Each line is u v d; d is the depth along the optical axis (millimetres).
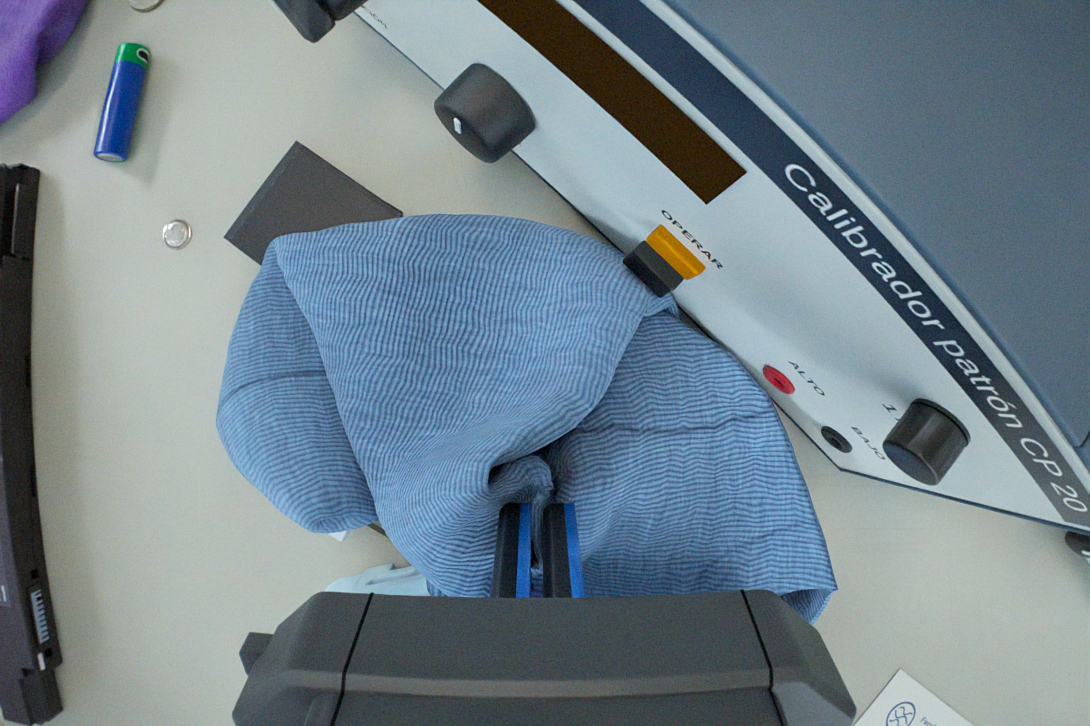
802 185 111
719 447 221
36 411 222
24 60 205
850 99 97
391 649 107
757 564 212
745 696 99
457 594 184
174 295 230
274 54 237
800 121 97
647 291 215
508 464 174
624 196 185
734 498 219
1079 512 112
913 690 244
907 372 134
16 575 198
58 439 222
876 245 107
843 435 201
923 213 97
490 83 176
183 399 228
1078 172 101
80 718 215
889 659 244
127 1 233
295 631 112
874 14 99
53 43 221
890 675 244
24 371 217
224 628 224
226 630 224
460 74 183
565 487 189
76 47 230
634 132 145
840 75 98
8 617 196
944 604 248
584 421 195
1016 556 252
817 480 246
